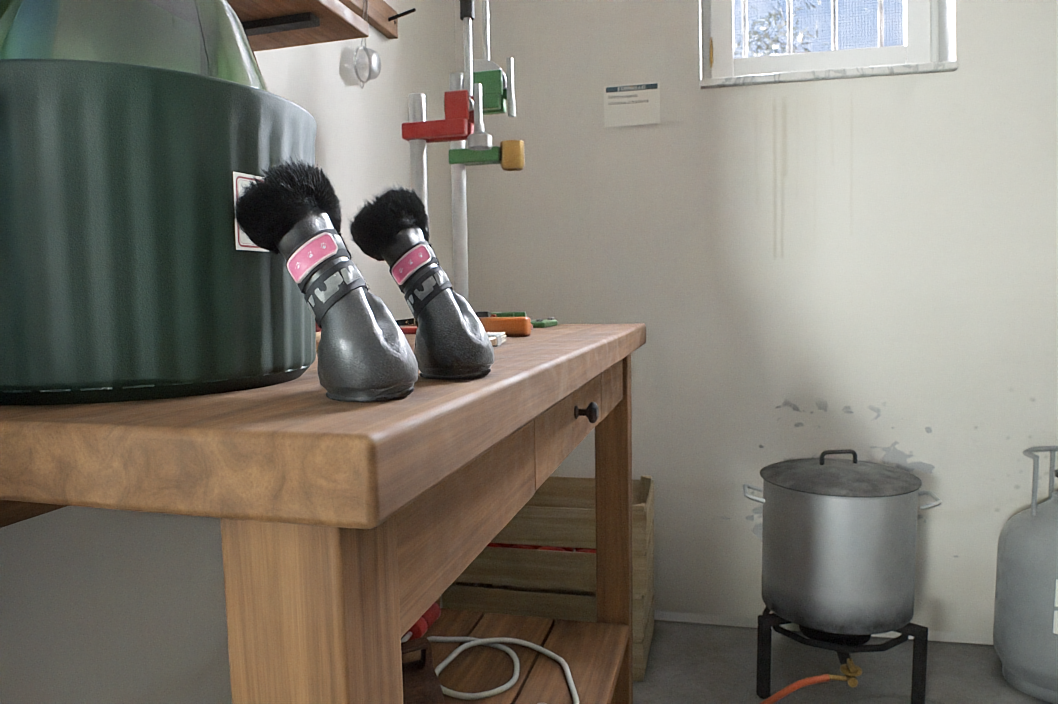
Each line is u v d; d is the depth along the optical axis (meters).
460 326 0.547
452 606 1.828
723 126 1.919
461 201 1.495
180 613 1.010
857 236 1.857
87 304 0.436
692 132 1.940
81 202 0.431
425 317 0.549
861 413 1.884
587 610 1.741
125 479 0.365
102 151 0.430
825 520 1.523
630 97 1.960
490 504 0.633
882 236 1.842
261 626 0.374
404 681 1.105
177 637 1.003
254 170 0.494
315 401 0.444
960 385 1.821
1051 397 1.770
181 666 1.009
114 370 0.443
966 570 1.846
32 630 0.783
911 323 1.839
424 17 1.862
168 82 0.445
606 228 2.015
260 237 0.436
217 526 1.089
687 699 1.639
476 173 2.095
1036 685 1.582
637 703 1.628
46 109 0.420
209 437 0.351
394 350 0.440
